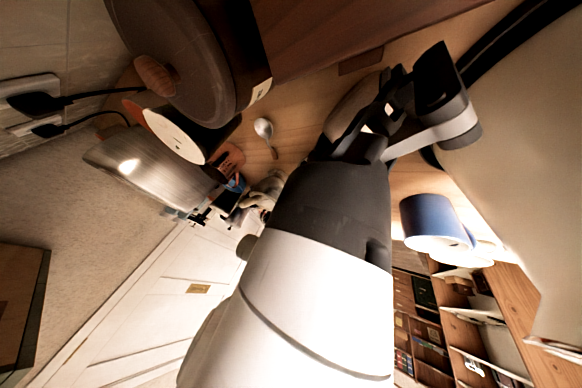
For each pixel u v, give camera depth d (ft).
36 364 1.715
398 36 0.264
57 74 0.616
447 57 0.174
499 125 0.280
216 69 0.293
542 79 0.241
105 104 1.324
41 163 1.628
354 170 0.196
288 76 0.385
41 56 0.489
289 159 0.991
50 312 1.766
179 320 3.257
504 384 2.996
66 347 1.873
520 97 0.260
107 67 0.749
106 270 2.152
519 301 2.986
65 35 0.456
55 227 1.743
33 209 1.611
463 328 4.446
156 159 1.077
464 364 4.032
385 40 0.273
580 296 0.174
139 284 2.523
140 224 2.454
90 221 1.975
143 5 0.242
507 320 2.880
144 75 0.287
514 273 3.265
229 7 0.311
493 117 0.293
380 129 0.294
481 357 4.018
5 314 0.855
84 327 1.991
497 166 0.274
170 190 1.184
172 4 0.231
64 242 1.808
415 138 0.185
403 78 0.266
